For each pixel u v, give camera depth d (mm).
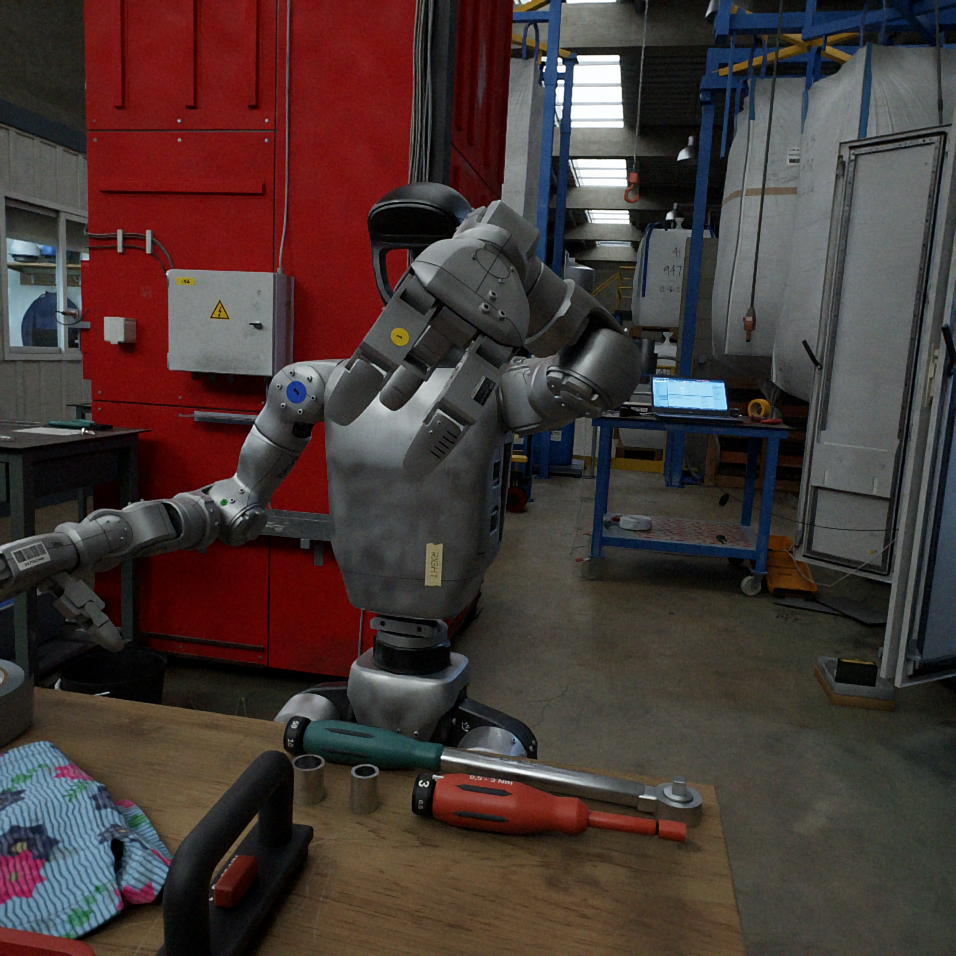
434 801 573
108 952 447
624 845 570
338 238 2400
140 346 2573
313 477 2517
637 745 2420
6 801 544
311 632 2590
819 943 1623
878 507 3687
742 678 2985
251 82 2372
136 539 843
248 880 467
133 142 2485
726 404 4285
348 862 535
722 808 2100
